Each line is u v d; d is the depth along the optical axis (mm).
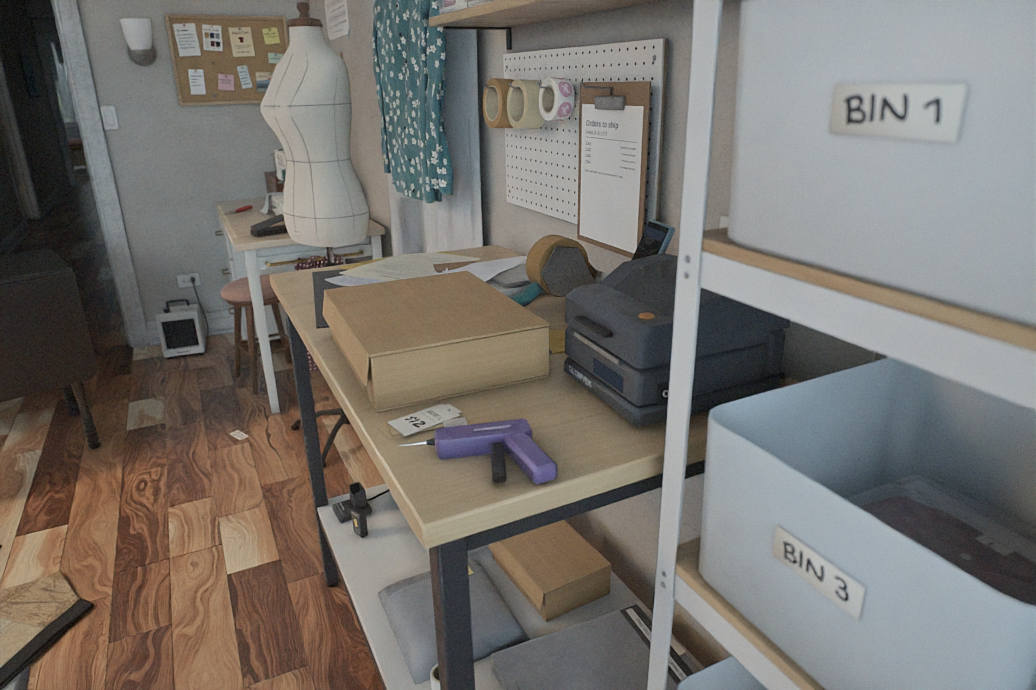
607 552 1655
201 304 3778
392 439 840
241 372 3322
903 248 434
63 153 9902
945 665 459
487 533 746
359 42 2811
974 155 383
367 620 1402
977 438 742
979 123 377
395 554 1600
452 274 1239
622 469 775
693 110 581
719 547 666
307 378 1659
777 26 487
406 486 741
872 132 435
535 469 732
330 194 2239
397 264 1647
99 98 3264
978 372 404
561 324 1226
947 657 456
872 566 500
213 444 2653
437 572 733
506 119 1569
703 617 703
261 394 3080
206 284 3757
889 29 413
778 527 581
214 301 3805
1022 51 350
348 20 2904
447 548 721
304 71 2117
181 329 3473
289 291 1455
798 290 518
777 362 909
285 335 3294
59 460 2552
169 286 3674
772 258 535
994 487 732
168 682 1582
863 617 517
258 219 3079
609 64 1268
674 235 1219
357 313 1037
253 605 1820
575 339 957
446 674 782
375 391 897
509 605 1437
